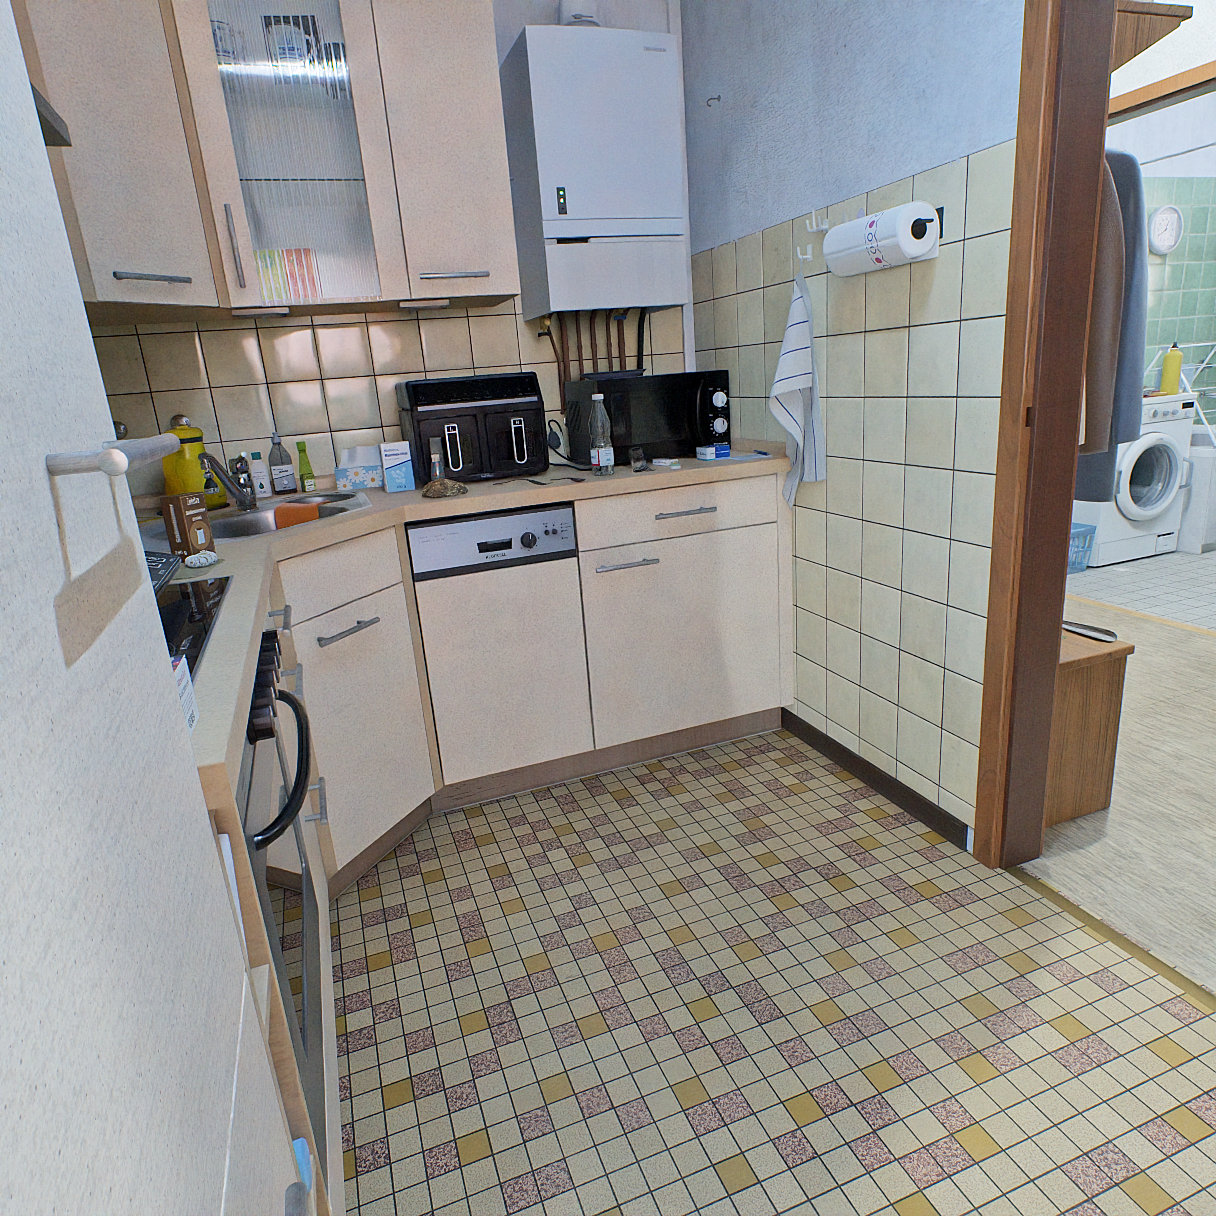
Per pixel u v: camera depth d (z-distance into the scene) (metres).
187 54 1.866
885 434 1.970
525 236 2.432
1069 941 1.632
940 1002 1.506
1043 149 1.450
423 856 2.109
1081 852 1.909
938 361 1.768
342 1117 1.367
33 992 0.292
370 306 2.261
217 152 1.931
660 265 2.391
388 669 2.004
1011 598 1.686
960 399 1.727
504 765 2.288
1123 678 1.977
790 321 2.104
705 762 2.487
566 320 2.664
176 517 1.456
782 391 2.109
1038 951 1.612
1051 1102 1.291
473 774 2.262
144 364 2.285
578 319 2.616
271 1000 0.848
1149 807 2.066
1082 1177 1.173
